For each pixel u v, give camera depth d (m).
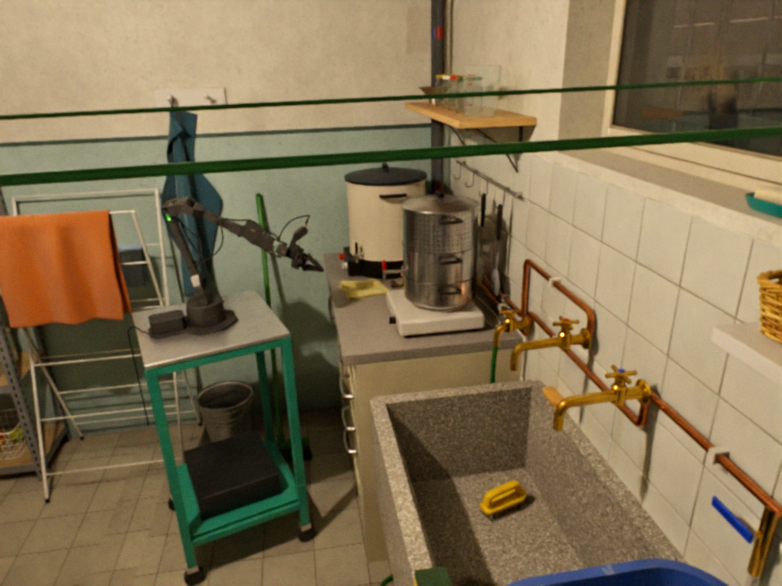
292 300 2.974
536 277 1.812
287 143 2.683
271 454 2.522
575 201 1.513
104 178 0.171
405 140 2.766
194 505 2.243
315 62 2.575
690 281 1.088
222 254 2.826
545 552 1.596
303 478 2.224
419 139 2.775
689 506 1.150
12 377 2.528
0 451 2.787
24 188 2.571
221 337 1.971
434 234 1.884
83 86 2.461
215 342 1.937
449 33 2.550
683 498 1.167
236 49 2.504
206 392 2.989
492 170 2.132
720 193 1.090
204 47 2.481
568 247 1.576
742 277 0.958
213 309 2.023
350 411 2.435
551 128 1.628
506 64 1.920
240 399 3.061
